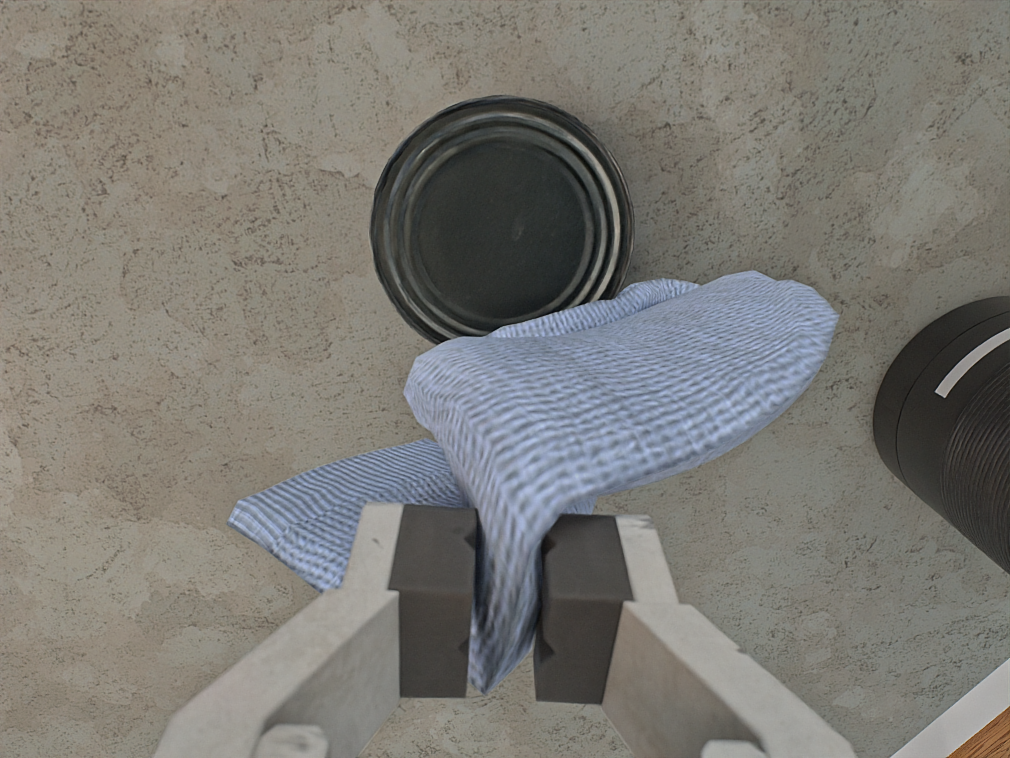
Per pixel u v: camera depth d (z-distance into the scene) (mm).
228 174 239
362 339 262
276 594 302
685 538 303
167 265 249
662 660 71
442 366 113
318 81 230
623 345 128
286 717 61
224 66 227
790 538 305
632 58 232
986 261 264
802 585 315
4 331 254
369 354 265
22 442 270
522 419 91
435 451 189
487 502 85
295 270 252
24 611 298
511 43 229
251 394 268
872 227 257
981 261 264
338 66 228
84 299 252
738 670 67
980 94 242
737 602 317
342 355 264
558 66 232
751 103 239
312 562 136
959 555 314
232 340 260
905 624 326
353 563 77
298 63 227
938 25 233
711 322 137
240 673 62
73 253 246
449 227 220
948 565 315
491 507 84
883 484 298
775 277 262
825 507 301
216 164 237
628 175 246
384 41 226
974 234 260
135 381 264
